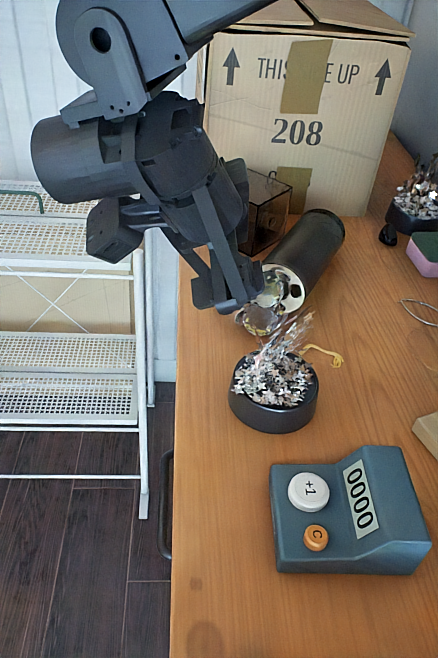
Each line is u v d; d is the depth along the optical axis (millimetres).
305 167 746
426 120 982
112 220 419
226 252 391
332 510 396
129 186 359
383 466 397
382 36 642
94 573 1252
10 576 1231
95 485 1428
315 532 374
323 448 470
